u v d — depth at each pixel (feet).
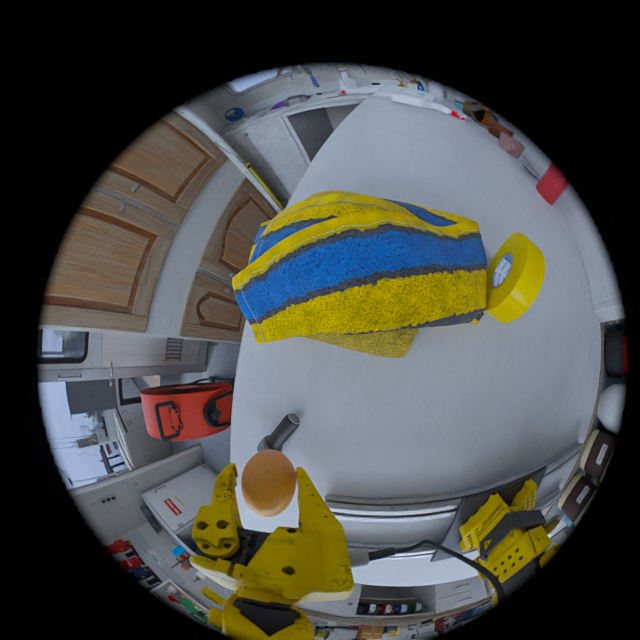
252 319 0.432
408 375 0.481
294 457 0.569
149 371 2.719
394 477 0.486
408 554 0.392
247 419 0.615
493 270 0.344
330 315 0.348
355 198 0.275
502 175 0.284
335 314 0.343
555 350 0.317
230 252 2.615
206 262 2.211
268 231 0.372
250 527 0.655
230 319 3.196
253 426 0.609
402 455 0.482
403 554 0.397
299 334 0.415
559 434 0.283
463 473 0.425
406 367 0.483
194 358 4.095
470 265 0.305
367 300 0.312
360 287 0.299
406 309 0.307
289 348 0.568
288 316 0.391
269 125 1.054
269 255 0.328
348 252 0.274
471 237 0.304
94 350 1.212
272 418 0.587
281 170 2.404
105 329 0.895
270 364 0.586
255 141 1.420
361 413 0.514
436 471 0.452
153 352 2.790
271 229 0.366
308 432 0.555
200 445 4.759
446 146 0.360
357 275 0.289
